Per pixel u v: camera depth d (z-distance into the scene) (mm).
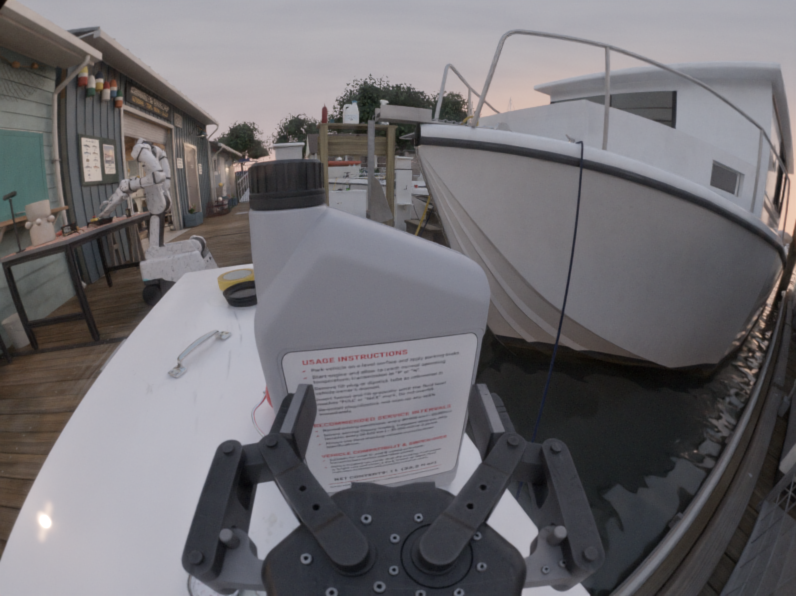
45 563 81
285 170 124
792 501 389
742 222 893
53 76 1225
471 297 165
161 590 117
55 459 178
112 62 2124
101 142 2415
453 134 1203
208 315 545
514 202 1286
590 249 1288
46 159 1488
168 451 243
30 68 881
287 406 136
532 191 1218
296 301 140
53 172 1634
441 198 1425
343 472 201
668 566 446
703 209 937
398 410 187
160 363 383
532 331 1822
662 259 1186
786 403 751
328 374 163
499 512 215
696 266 1149
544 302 1571
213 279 749
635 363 1872
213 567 59
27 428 650
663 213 1037
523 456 111
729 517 448
